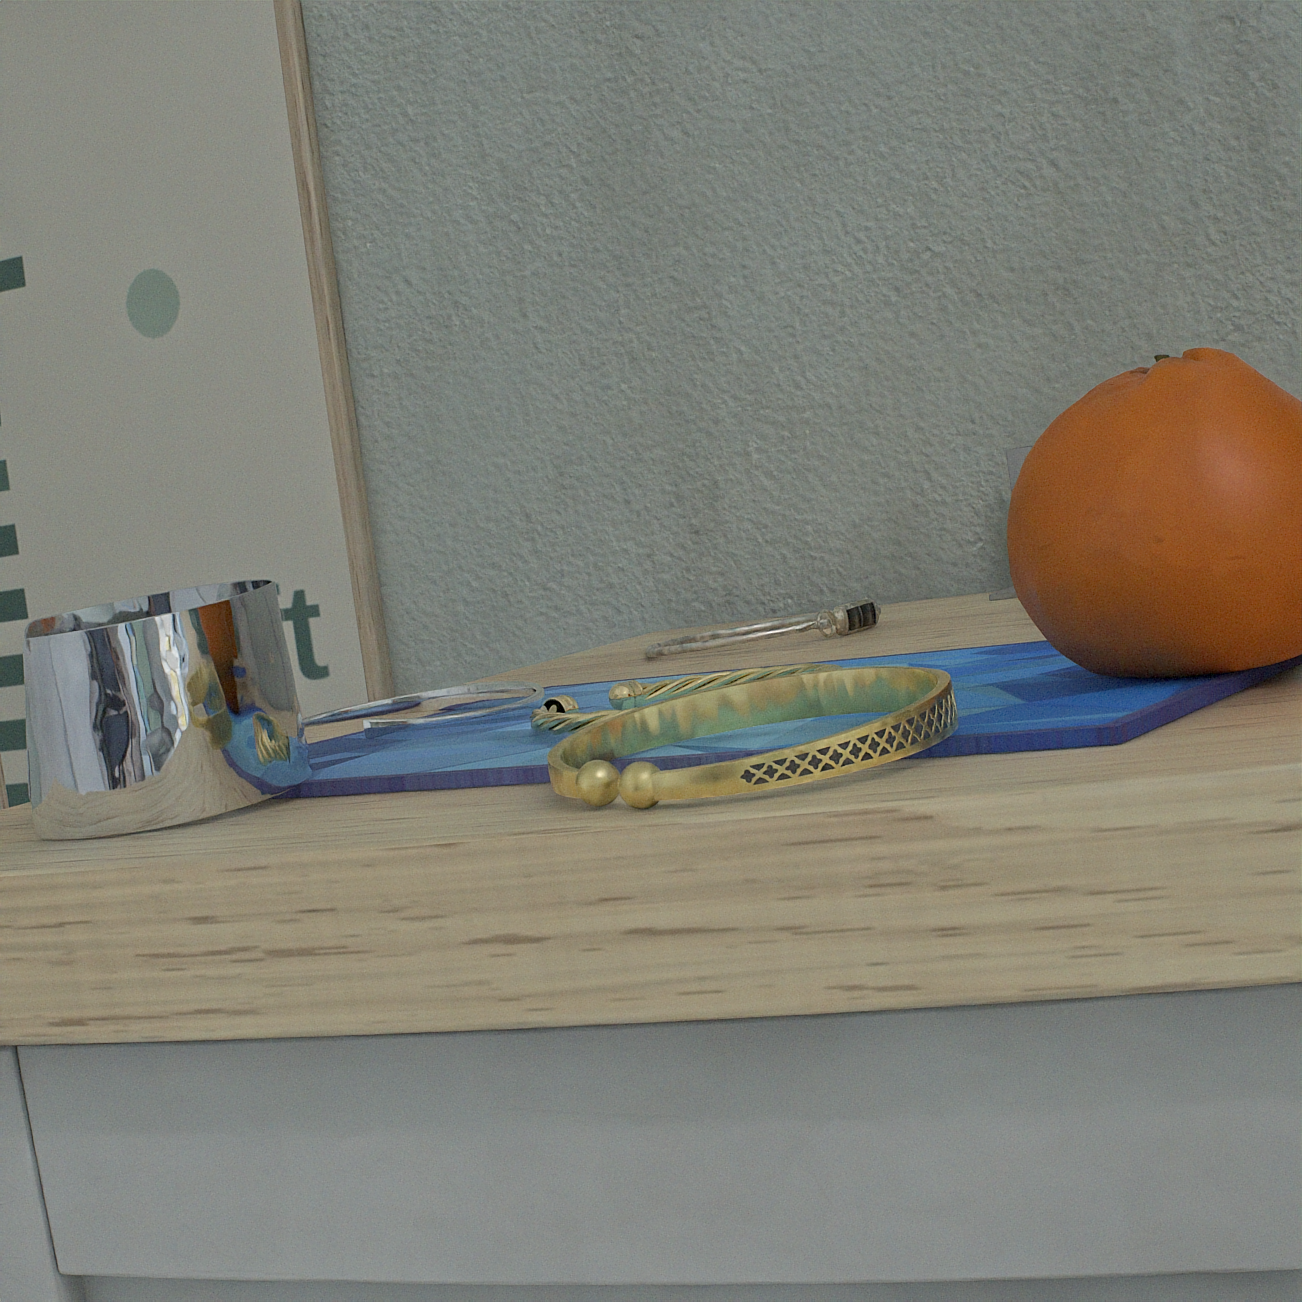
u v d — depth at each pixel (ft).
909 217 2.562
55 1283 1.279
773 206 2.618
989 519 2.567
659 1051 1.124
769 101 2.606
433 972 1.103
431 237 2.777
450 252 2.770
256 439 2.849
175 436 2.891
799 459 2.640
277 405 2.833
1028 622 1.979
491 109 2.731
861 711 1.250
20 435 2.979
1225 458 1.191
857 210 2.583
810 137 2.593
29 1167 1.275
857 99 2.568
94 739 1.287
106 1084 1.248
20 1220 1.281
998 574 2.570
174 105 2.842
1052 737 1.108
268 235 2.812
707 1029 1.113
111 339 2.911
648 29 2.648
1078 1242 1.056
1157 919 0.973
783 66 2.595
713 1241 1.124
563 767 1.153
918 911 1.012
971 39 2.513
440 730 1.604
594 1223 1.147
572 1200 1.150
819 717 1.331
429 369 2.797
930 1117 1.076
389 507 2.837
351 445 2.815
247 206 2.819
